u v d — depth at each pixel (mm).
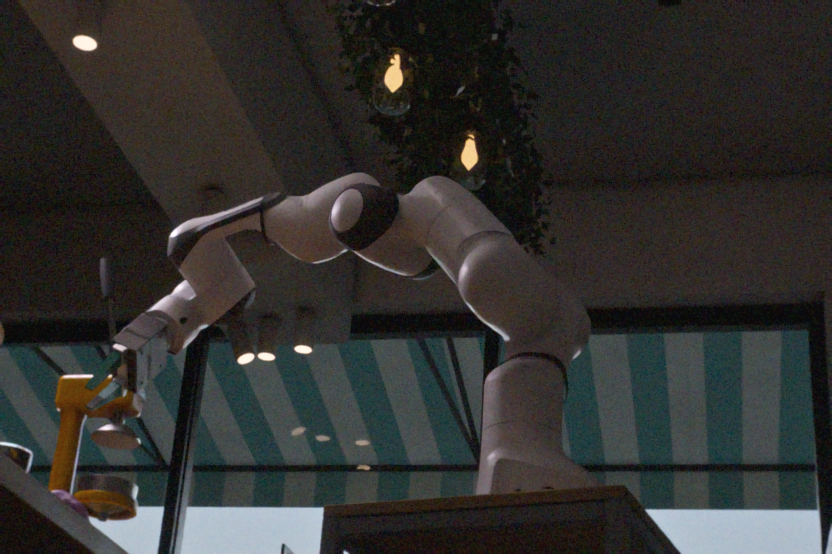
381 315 4997
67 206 5363
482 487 1885
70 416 2541
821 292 4599
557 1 4067
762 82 4340
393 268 2264
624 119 4572
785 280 4628
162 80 3729
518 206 3842
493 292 1930
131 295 5132
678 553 1867
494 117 3403
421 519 1752
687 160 4760
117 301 5133
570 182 4940
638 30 4158
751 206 4768
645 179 4886
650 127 4602
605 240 4828
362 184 2213
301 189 4345
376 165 4936
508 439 1896
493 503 1720
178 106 3833
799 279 4620
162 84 3746
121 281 5167
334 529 1795
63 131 4890
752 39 4156
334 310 4682
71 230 5312
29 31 4387
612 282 4755
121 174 5121
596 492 1672
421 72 3190
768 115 4493
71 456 2515
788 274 4635
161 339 2445
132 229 5256
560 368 1968
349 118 4686
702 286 4680
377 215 2177
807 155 4679
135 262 5190
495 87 3414
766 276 4648
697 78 4346
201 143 3992
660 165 4800
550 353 1987
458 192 2157
